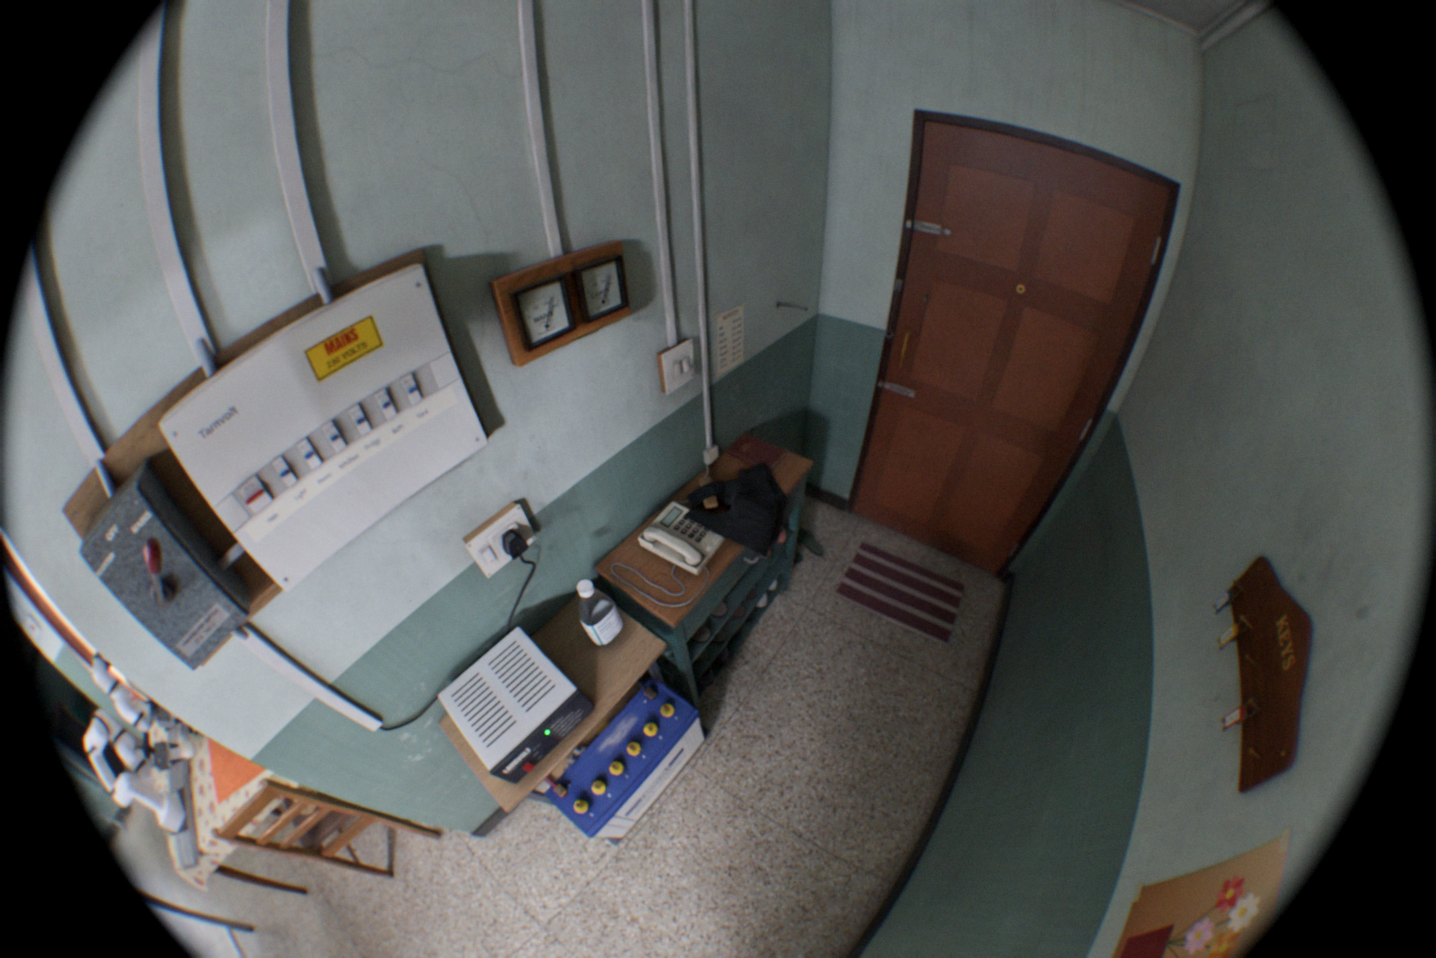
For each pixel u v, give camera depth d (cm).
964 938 45.0
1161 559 64.3
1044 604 131.0
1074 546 124.6
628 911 94.7
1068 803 52.3
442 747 85.7
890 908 85.1
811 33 96.3
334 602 54.8
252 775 53.7
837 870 105.3
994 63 81.4
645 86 67.0
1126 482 97.4
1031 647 123.9
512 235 62.3
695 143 84.1
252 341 32.6
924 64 95.5
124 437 16.8
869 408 195.8
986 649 168.7
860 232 150.6
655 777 109.4
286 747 45.2
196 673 28.7
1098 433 129.4
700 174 91.7
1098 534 107.0
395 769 72.4
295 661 48.2
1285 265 24.5
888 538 226.1
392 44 28.7
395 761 72.2
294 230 32.1
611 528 118.4
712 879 105.8
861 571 209.5
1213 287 55.8
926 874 85.6
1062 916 28.0
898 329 165.1
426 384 54.4
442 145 44.7
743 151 100.0
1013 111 88.9
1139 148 67.1
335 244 38.9
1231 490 43.5
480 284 61.6
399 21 26.9
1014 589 178.5
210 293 25.3
